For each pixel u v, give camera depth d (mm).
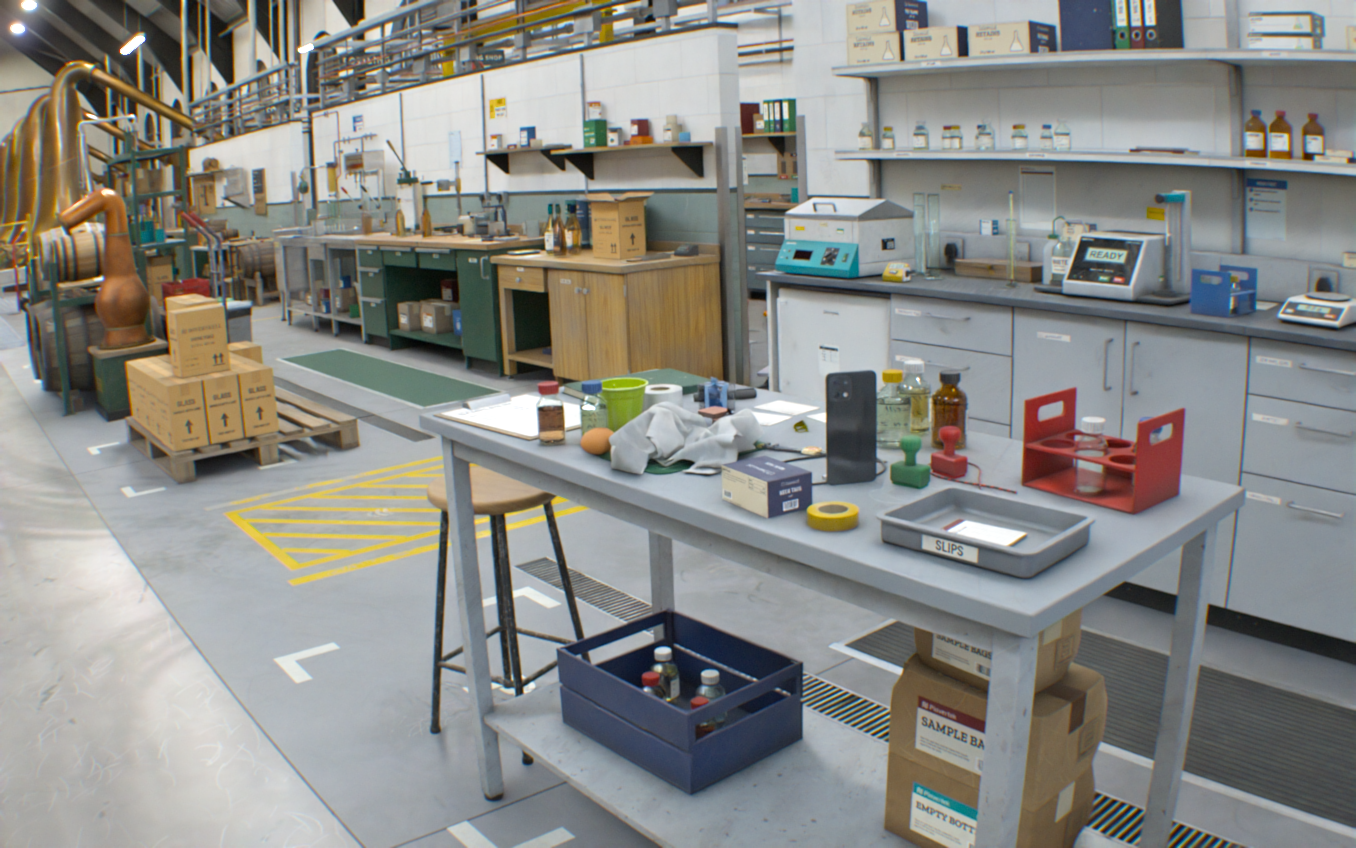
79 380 6838
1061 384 3202
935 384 3589
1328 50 2669
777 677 2074
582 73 7079
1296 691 2519
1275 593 2720
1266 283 3099
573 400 2247
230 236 13869
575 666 2179
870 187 4439
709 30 6092
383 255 8316
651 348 6130
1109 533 1337
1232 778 2181
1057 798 1598
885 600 1327
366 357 8250
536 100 7575
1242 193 3201
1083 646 2938
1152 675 2721
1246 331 2651
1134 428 3023
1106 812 2140
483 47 8245
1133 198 3549
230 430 5148
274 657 3085
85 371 6817
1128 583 3205
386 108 9482
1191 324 2782
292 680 2937
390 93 9373
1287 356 2602
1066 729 1570
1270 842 1926
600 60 6927
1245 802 2086
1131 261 3100
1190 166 3349
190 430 5012
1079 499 1471
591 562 3826
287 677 2956
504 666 2875
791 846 1788
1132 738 2419
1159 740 1577
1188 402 2868
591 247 7053
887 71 4040
